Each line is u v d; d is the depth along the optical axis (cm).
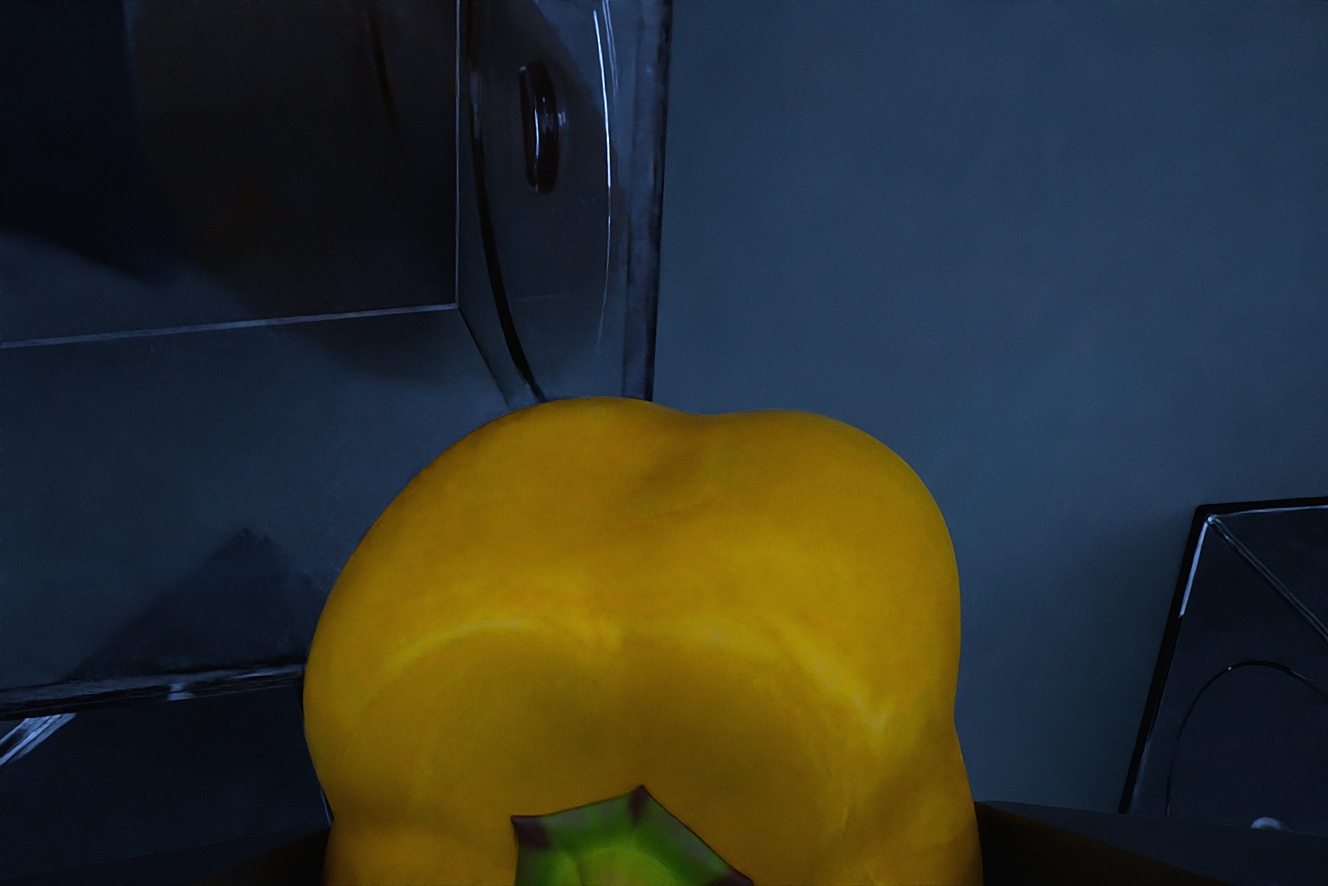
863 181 27.5
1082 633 32.4
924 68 27.0
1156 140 28.5
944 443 29.9
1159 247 29.4
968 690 32.3
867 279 28.2
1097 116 28.0
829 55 26.5
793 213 27.4
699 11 25.7
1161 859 10.5
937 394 29.5
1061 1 27.1
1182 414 30.9
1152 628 32.8
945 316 28.9
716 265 27.5
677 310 27.6
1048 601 31.9
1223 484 31.8
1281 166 29.3
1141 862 10.6
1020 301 29.1
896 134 27.3
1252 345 30.7
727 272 27.6
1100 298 29.5
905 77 26.9
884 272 28.3
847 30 26.4
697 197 26.9
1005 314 29.2
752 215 27.3
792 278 27.9
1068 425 30.4
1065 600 32.0
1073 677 32.8
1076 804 34.2
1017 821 12.9
